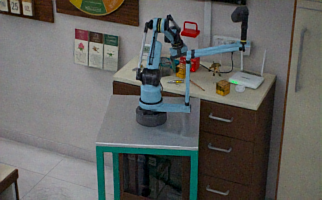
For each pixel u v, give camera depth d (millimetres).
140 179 3834
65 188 4104
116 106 3195
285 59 3444
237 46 2843
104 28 3875
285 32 3380
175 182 4013
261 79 3383
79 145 4371
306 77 3247
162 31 3014
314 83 3239
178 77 3478
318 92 3248
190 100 3250
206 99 3298
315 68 3203
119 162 3731
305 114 3335
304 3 3095
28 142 4568
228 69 3568
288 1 3302
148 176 3853
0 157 4432
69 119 4311
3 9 4100
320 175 3438
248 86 3347
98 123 4213
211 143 3390
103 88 4072
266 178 3797
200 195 3570
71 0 3843
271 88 3443
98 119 4199
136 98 3271
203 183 3525
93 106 4171
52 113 4356
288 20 3345
